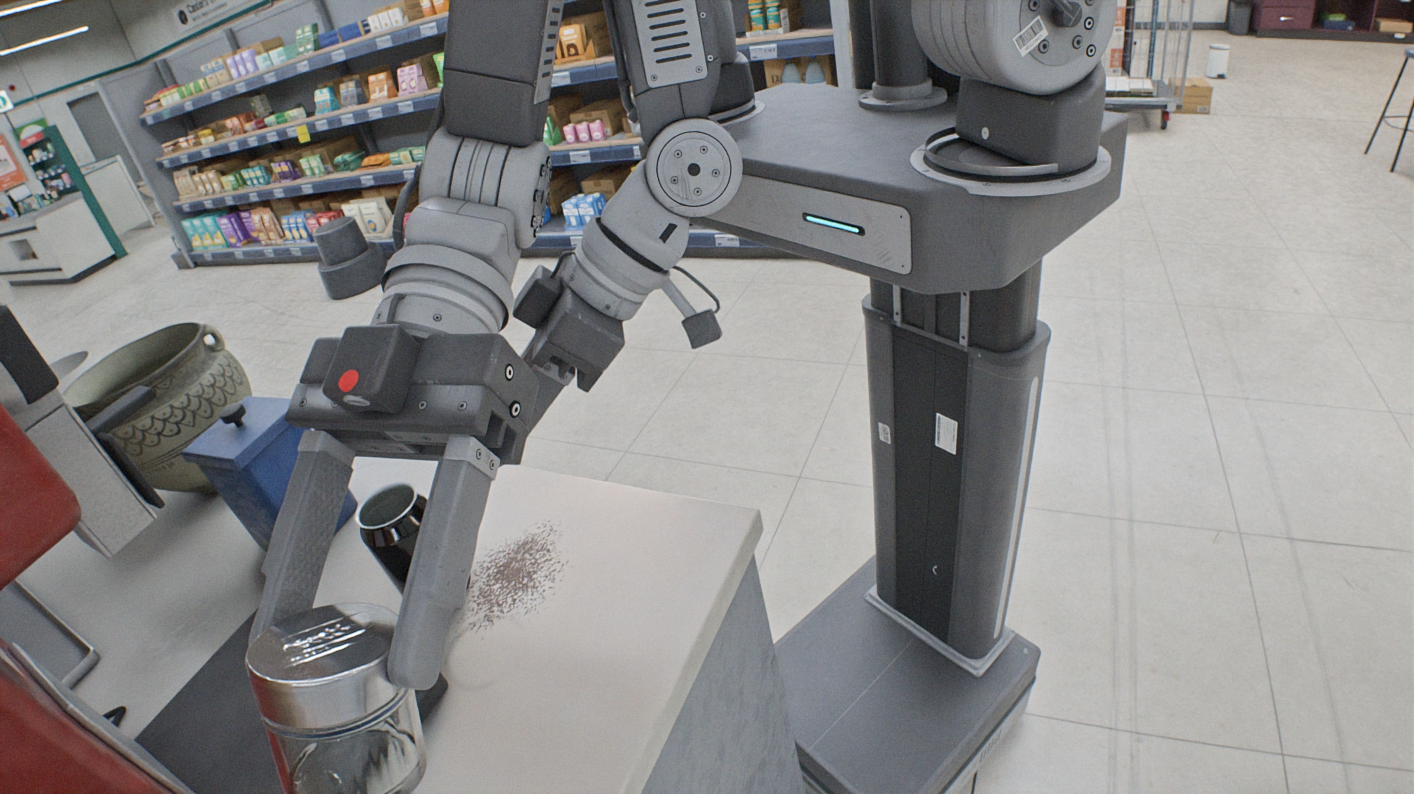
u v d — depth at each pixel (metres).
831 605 1.300
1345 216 2.763
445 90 0.329
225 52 4.538
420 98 3.555
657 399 2.422
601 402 2.466
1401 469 1.540
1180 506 1.619
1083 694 1.279
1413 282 2.233
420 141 4.376
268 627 0.259
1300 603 1.317
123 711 0.521
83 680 0.563
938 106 0.615
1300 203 2.937
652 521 0.646
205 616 0.621
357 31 3.528
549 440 2.324
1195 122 4.159
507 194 0.354
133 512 0.364
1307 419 1.769
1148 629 1.364
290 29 4.183
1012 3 0.357
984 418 0.835
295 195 4.778
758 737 0.714
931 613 1.152
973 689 1.100
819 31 2.631
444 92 0.330
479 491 0.292
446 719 0.495
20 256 6.597
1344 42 6.064
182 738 0.466
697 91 0.409
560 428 2.373
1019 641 1.157
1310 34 6.230
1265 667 1.223
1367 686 1.127
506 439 0.315
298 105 4.069
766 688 0.722
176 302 4.658
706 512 0.645
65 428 0.325
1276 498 1.568
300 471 0.293
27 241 6.651
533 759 0.459
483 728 0.485
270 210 4.597
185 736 0.468
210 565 0.687
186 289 4.895
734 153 0.420
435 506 0.274
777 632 1.549
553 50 0.356
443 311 0.308
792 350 2.543
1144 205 3.145
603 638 0.542
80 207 6.174
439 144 0.348
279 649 0.242
